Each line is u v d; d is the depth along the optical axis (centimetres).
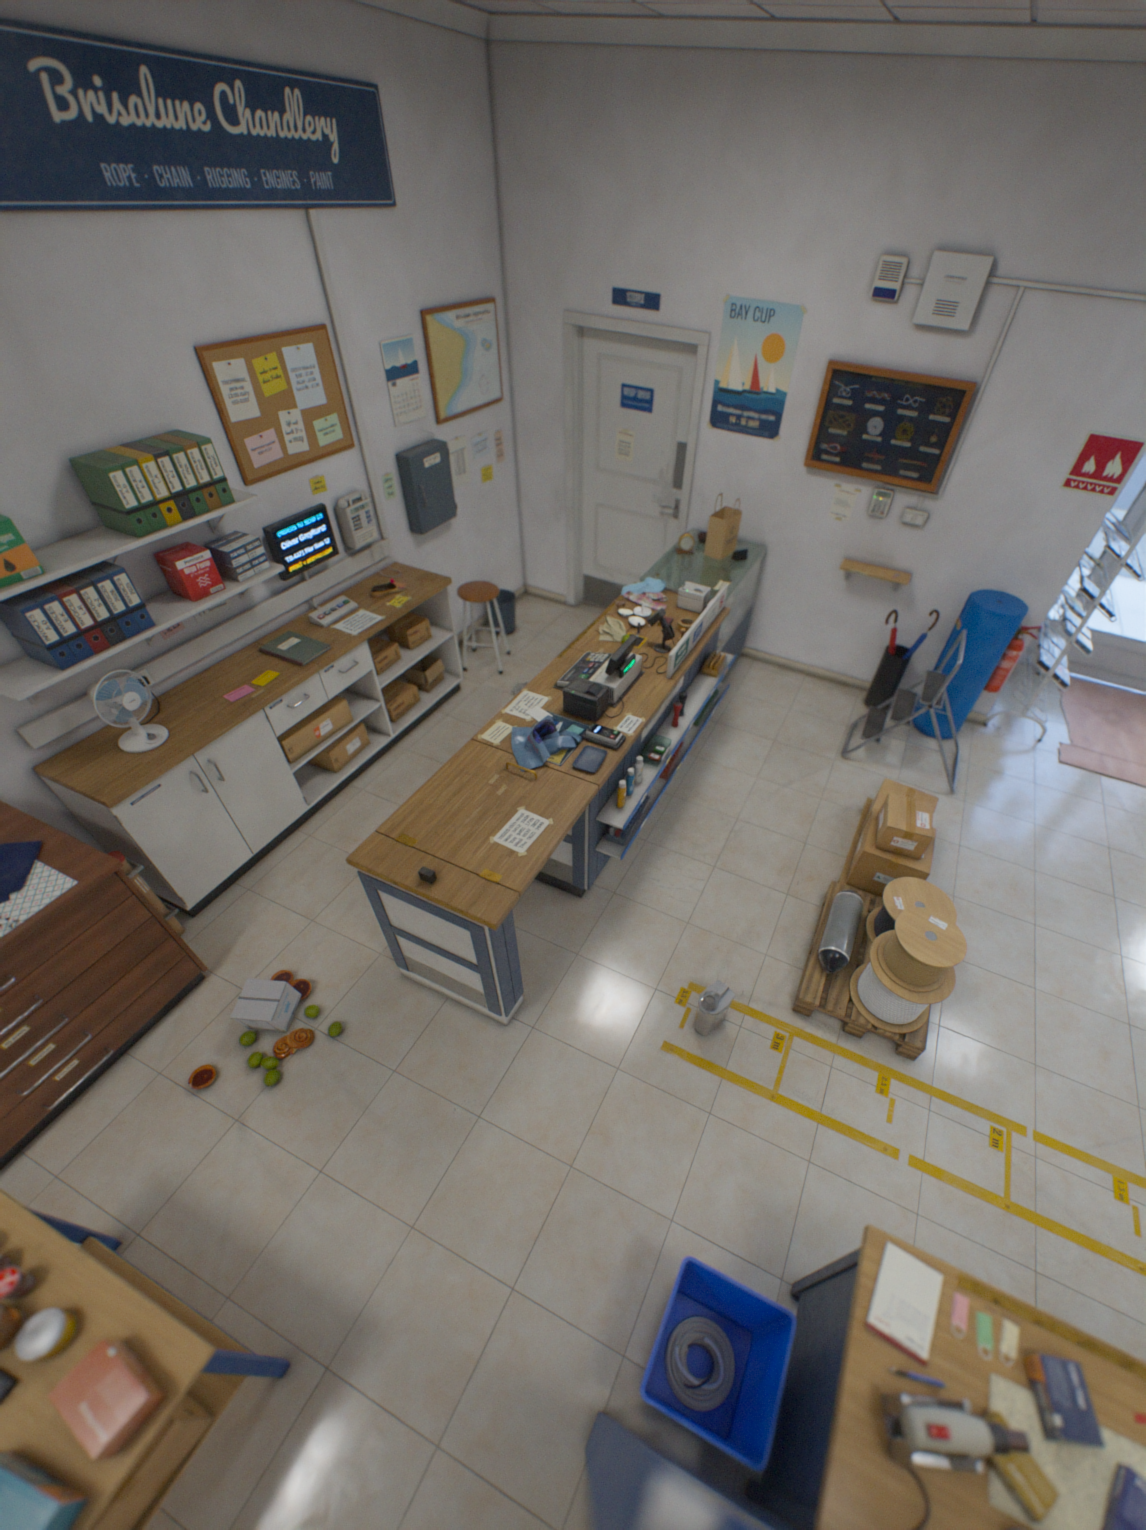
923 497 403.3
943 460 380.7
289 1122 259.7
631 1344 217.3
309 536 341.1
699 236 365.0
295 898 336.1
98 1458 145.4
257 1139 254.6
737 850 379.0
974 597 407.0
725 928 339.4
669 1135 265.0
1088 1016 315.7
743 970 322.1
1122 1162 268.5
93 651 254.2
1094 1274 239.7
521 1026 294.3
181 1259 226.2
